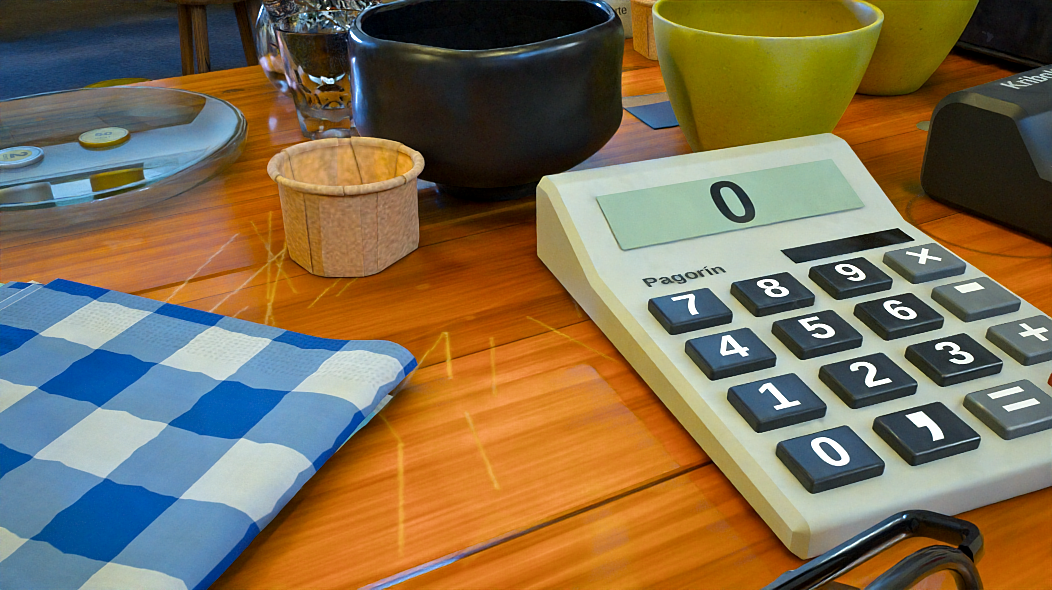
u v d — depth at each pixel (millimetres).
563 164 409
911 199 434
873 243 355
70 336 324
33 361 311
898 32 525
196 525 240
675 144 498
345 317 350
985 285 324
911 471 253
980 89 406
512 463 278
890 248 353
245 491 250
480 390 309
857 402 273
